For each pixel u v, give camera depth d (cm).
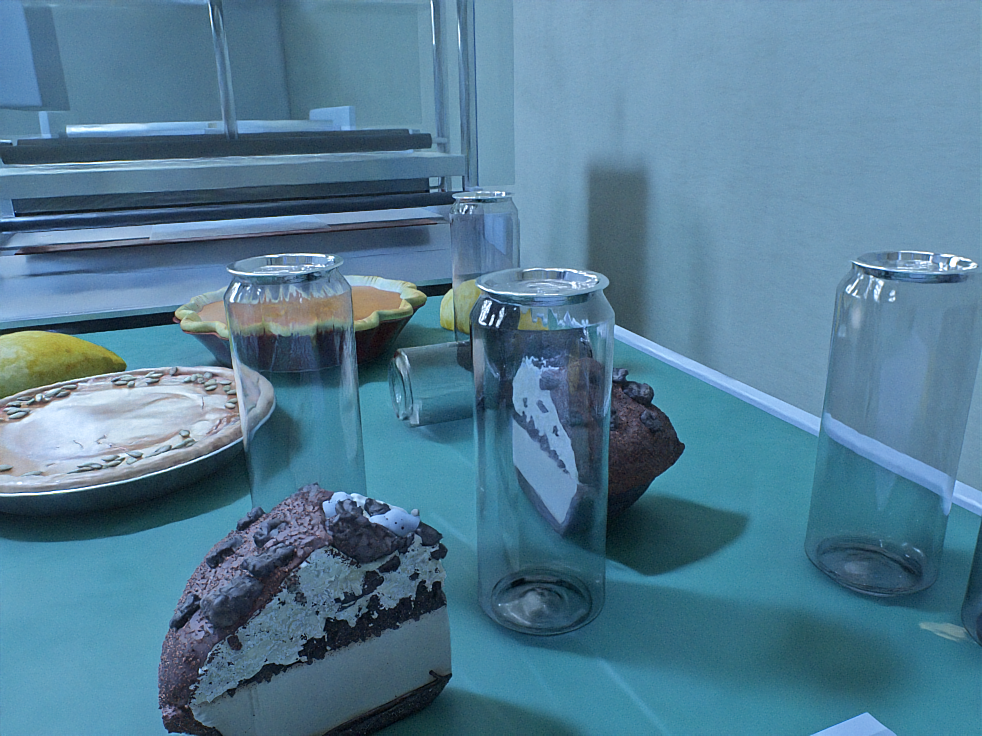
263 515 32.2
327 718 29.8
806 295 107.2
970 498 50.9
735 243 119.7
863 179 95.6
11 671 35.5
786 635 36.6
